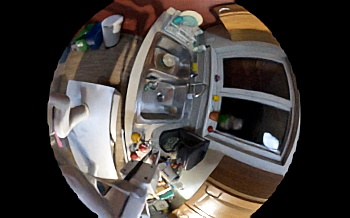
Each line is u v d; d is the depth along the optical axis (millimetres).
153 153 573
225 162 364
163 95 733
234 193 118
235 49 371
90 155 261
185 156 360
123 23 318
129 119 419
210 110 621
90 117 278
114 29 271
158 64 599
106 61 670
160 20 295
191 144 530
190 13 225
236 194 106
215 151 537
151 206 730
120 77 938
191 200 277
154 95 676
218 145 525
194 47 620
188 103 717
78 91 174
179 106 734
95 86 269
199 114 709
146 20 411
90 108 271
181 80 610
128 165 134
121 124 1116
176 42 475
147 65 406
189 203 278
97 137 323
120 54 786
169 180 514
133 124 441
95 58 490
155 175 131
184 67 689
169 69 683
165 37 407
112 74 830
